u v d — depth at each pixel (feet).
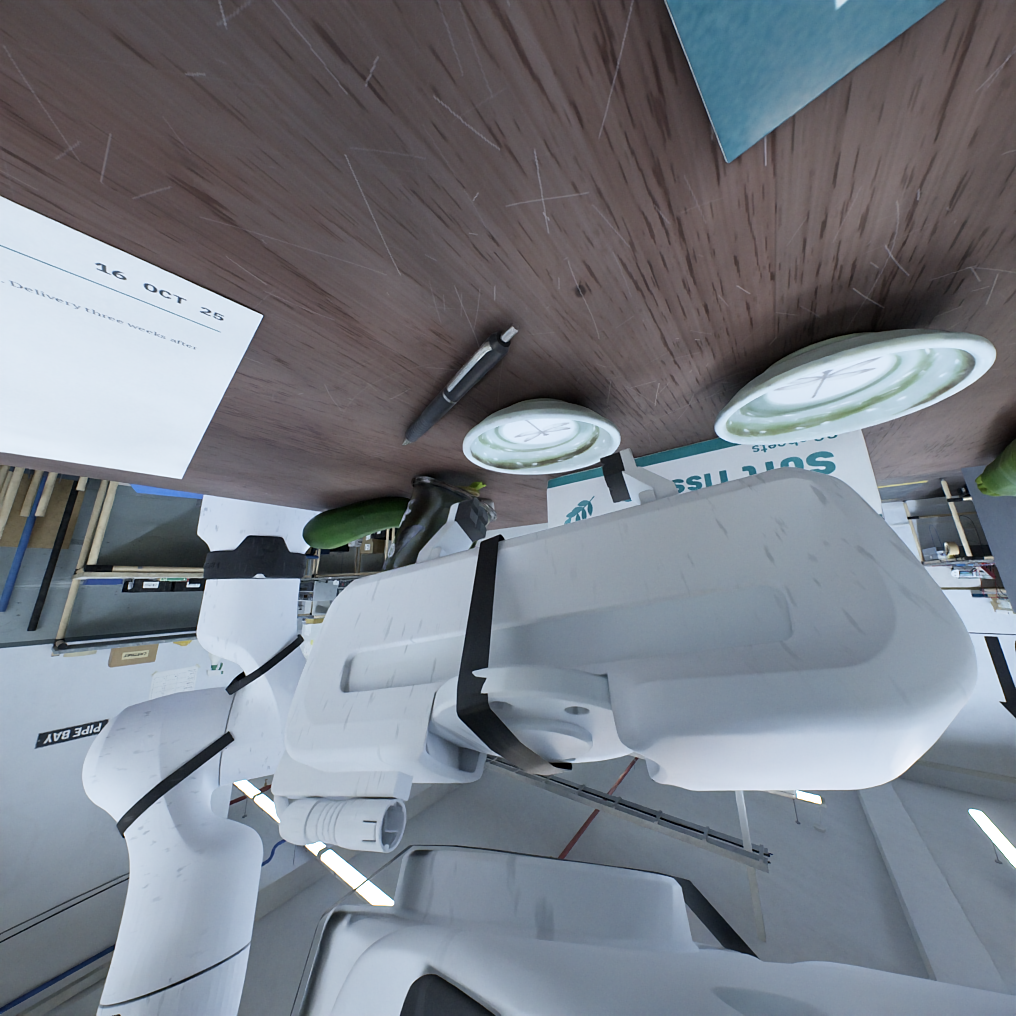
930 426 0.815
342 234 0.346
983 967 5.726
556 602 0.363
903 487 11.213
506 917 0.188
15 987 5.219
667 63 0.235
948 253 0.378
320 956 0.197
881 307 0.452
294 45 0.225
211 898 1.117
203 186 0.302
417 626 0.424
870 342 0.432
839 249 0.371
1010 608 10.513
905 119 0.266
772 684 0.216
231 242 0.352
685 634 0.295
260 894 7.436
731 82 0.226
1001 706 11.160
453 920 0.194
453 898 0.201
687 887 0.262
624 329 0.483
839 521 0.287
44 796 5.680
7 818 5.391
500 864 0.204
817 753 0.224
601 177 0.301
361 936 0.179
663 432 0.822
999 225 0.349
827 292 0.427
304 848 8.459
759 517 0.330
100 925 5.905
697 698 0.225
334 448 0.881
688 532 0.352
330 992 0.174
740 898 7.638
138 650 6.239
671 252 0.371
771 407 0.648
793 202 0.324
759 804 10.809
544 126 0.267
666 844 9.240
